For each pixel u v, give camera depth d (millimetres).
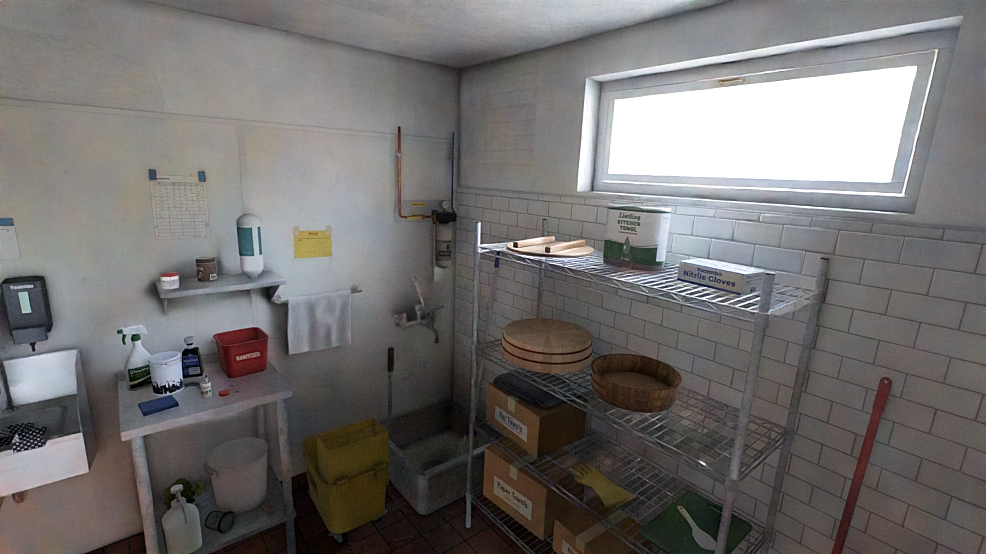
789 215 1485
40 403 1798
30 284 1674
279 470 2518
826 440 1478
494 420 2207
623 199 1968
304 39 2176
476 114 2671
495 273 2638
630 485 2106
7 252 1686
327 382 2595
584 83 2056
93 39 1722
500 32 1998
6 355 1740
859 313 1373
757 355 1170
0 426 1694
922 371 1277
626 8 1657
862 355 1379
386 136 2525
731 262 1646
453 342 3123
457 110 2785
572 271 2231
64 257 1789
